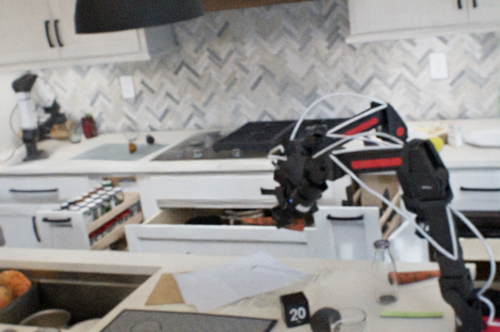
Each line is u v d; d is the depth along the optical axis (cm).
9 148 442.0
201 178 359.3
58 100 427.8
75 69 442.7
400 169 173.6
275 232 322.3
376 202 342.9
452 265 174.5
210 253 339.3
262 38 393.1
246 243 330.5
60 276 262.3
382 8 334.2
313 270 224.8
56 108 425.1
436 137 318.5
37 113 463.1
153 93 427.9
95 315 259.5
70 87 448.0
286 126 383.9
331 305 202.1
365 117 217.7
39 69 452.4
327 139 212.5
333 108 390.3
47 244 344.0
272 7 385.8
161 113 430.0
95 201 354.0
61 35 400.8
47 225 340.5
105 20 148.6
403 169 172.9
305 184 187.2
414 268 216.8
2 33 416.0
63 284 260.6
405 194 233.1
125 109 438.2
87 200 357.3
